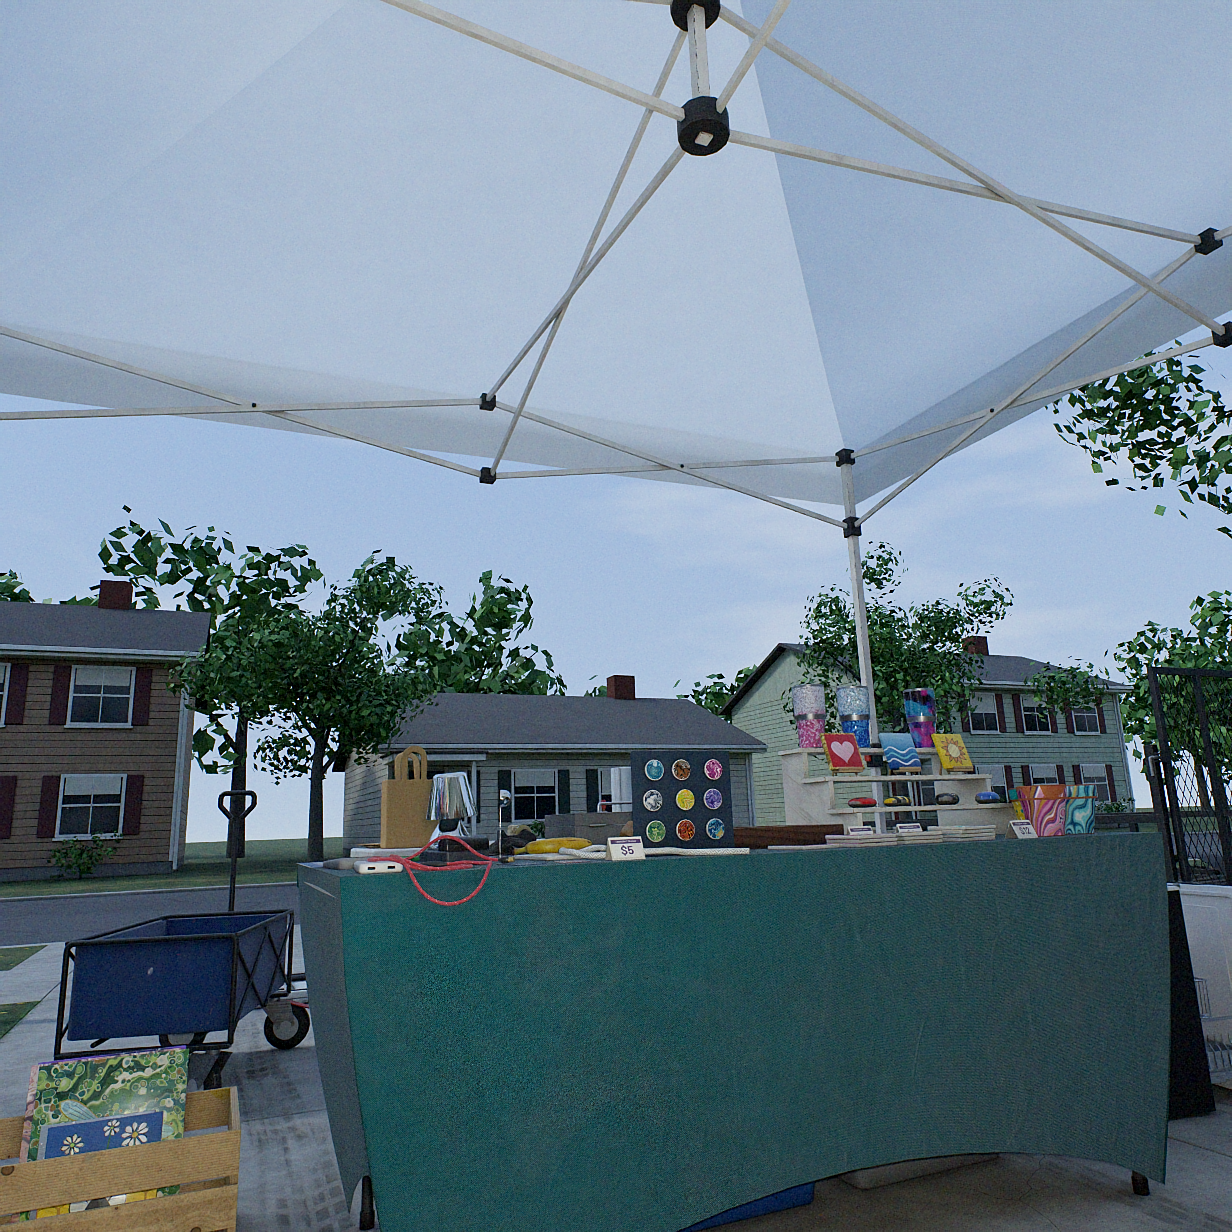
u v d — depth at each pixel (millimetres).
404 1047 1339
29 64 1676
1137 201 2091
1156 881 2040
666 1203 1468
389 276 2392
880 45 2041
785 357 2928
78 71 1739
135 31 1710
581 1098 1435
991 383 2786
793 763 2385
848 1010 1661
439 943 1386
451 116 2137
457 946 1396
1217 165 1970
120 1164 1626
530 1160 1388
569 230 2396
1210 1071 2442
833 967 1662
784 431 3231
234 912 3546
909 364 2842
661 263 2538
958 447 2900
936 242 2389
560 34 2072
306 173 2166
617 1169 1442
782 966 1620
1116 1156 1864
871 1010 1681
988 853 1859
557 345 2670
